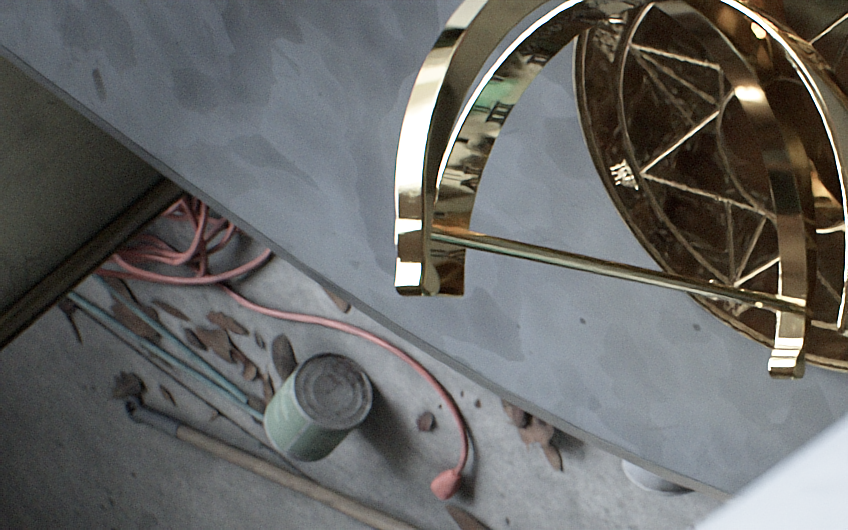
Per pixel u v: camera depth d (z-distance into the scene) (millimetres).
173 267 2205
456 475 2096
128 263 2139
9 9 647
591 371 582
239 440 2388
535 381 603
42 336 2544
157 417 2447
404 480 2203
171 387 2407
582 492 1999
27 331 2564
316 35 554
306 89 574
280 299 2108
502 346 601
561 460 1983
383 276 615
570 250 550
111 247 807
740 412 552
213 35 585
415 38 529
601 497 1984
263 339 2187
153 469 2601
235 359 2258
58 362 2566
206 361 2305
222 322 2212
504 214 557
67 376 2577
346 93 564
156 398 2453
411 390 2068
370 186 587
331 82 565
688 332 543
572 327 573
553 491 2031
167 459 2553
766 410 545
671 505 1919
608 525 2011
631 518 1977
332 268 630
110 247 805
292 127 591
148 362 2402
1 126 772
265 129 601
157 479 2614
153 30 602
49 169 774
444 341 618
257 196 629
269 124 598
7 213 761
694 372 553
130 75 627
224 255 2119
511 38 506
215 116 613
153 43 607
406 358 2020
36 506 2964
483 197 558
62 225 771
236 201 638
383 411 2131
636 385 573
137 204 794
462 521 2181
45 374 2618
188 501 2599
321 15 547
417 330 623
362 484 2270
